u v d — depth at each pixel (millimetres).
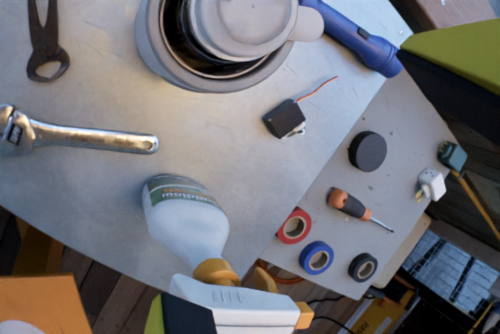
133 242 381
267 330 220
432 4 465
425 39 61
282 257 597
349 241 664
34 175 300
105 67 311
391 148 643
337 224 635
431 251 2736
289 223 582
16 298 436
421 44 61
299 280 1863
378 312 2132
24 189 296
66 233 335
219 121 392
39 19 256
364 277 692
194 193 347
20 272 599
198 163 395
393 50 427
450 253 3434
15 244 1074
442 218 2137
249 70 243
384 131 622
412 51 62
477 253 1606
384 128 620
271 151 436
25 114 271
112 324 1398
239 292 226
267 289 256
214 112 386
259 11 175
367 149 585
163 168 376
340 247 657
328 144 474
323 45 425
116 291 1370
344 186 615
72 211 333
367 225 674
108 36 302
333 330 2169
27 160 291
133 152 346
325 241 634
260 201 450
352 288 715
